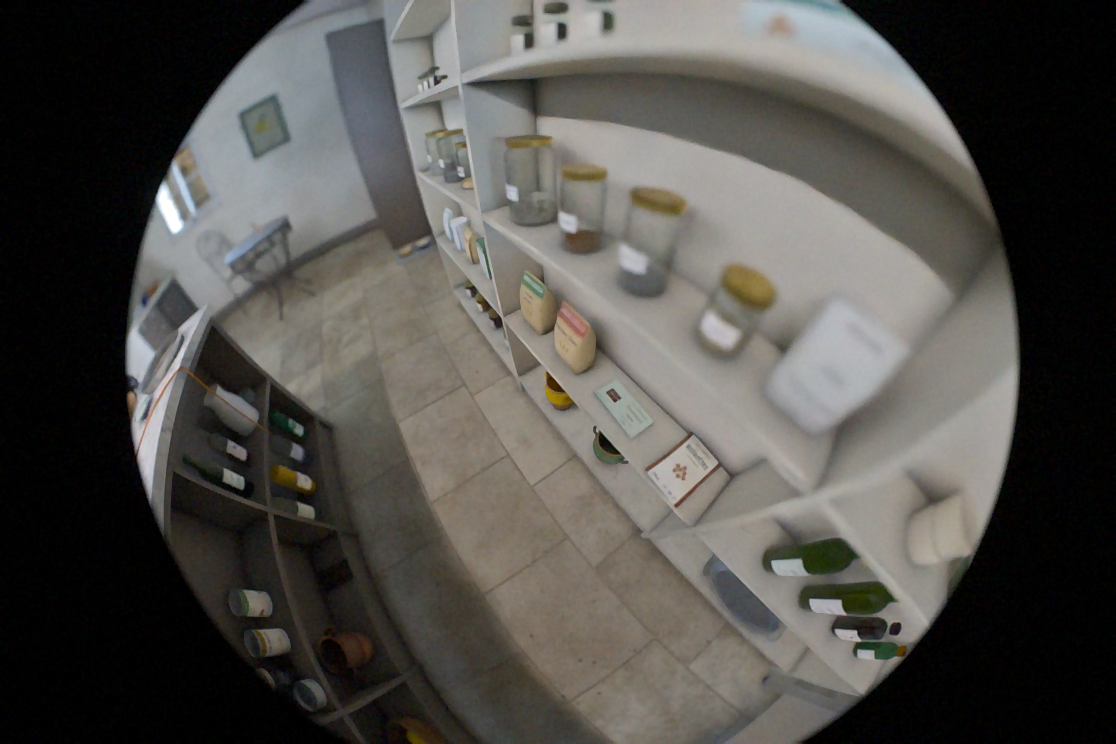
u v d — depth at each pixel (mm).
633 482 944
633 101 336
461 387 1346
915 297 169
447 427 1204
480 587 794
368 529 873
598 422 691
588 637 693
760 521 516
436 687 512
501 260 769
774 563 411
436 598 746
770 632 537
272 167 1414
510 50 367
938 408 106
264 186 1462
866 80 54
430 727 331
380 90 1251
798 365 245
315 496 796
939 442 95
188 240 1011
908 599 108
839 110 119
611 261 480
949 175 64
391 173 1800
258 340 1539
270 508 473
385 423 1194
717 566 726
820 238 247
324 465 902
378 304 1766
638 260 364
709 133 286
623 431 676
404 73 673
